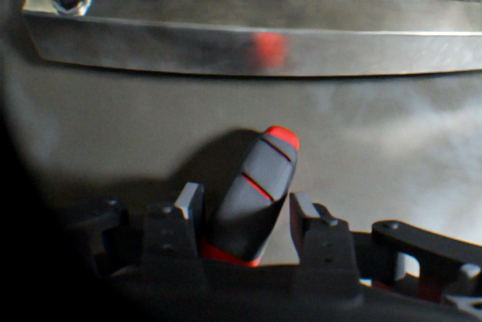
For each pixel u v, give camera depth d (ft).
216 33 0.454
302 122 0.628
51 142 0.360
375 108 0.711
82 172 0.365
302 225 0.336
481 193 0.643
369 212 0.545
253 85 0.641
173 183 0.444
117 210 0.220
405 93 0.767
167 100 0.540
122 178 0.402
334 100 0.689
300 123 0.625
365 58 0.595
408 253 0.276
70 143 0.383
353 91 0.722
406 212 0.567
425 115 0.743
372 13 0.583
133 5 0.408
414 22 0.605
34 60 0.427
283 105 0.637
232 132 0.557
